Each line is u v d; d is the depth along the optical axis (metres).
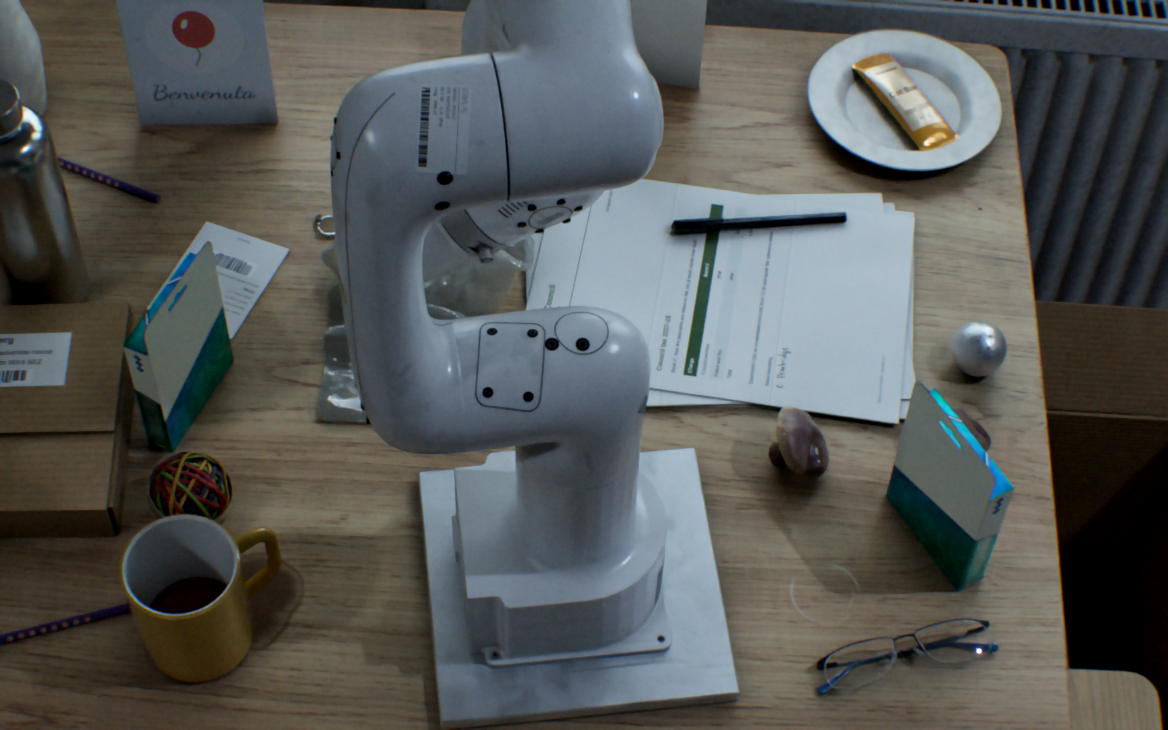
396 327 1.084
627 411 1.178
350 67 1.712
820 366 1.510
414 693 1.347
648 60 1.684
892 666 1.361
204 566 1.365
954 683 1.352
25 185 1.416
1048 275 2.078
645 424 1.485
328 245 1.589
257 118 1.667
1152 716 1.778
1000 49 1.829
